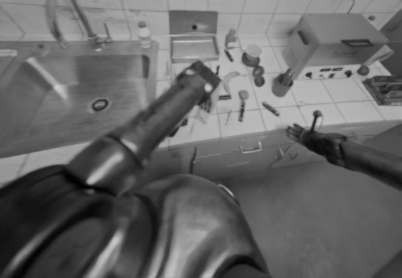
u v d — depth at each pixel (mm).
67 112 1016
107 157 317
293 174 1606
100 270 317
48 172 312
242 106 926
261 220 1404
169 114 404
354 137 1244
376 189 1662
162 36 1167
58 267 265
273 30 1329
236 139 904
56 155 740
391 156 499
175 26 1122
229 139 886
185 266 394
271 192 1507
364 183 1670
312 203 1516
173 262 394
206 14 1122
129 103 1079
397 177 461
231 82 1033
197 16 1117
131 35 1134
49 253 253
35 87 1000
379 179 497
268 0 1140
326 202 1538
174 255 399
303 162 1547
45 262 254
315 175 1633
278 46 1275
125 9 1022
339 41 910
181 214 432
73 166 313
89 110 1031
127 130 353
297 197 1519
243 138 912
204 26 1161
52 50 995
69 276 282
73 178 309
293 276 1290
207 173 1256
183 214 433
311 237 1405
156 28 1138
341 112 1029
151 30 1143
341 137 617
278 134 961
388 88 1083
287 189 1537
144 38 1033
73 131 967
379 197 1632
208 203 451
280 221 1420
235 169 1330
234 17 1183
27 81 962
